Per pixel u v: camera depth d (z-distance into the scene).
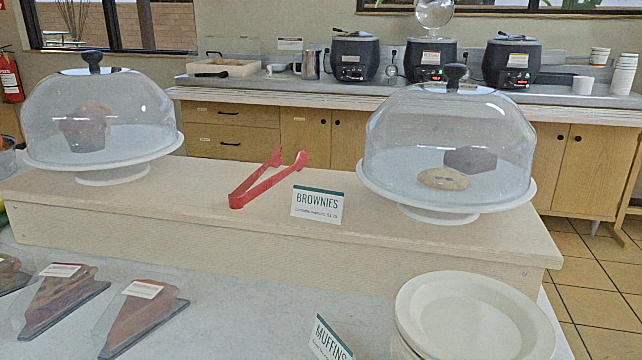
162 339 0.565
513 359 0.422
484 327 0.470
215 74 2.740
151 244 0.716
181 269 0.718
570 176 2.468
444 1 2.675
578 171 2.448
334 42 2.615
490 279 0.525
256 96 2.485
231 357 0.537
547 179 2.504
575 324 1.893
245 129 2.833
